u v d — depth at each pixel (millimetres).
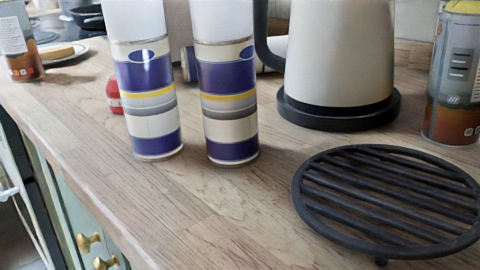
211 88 427
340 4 481
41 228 1248
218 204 409
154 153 485
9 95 743
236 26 399
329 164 464
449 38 434
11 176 1346
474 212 369
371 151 450
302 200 377
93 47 1037
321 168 426
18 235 1806
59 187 830
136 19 415
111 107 625
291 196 386
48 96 726
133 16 413
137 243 364
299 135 533
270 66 626
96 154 519
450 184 386
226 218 388
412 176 405
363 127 528
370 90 522
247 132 454
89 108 662
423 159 437
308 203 373
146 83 446
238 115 439
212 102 435
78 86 766
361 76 512
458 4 424
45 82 800
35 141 611
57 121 622
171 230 377
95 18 1130
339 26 490
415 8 706
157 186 444
